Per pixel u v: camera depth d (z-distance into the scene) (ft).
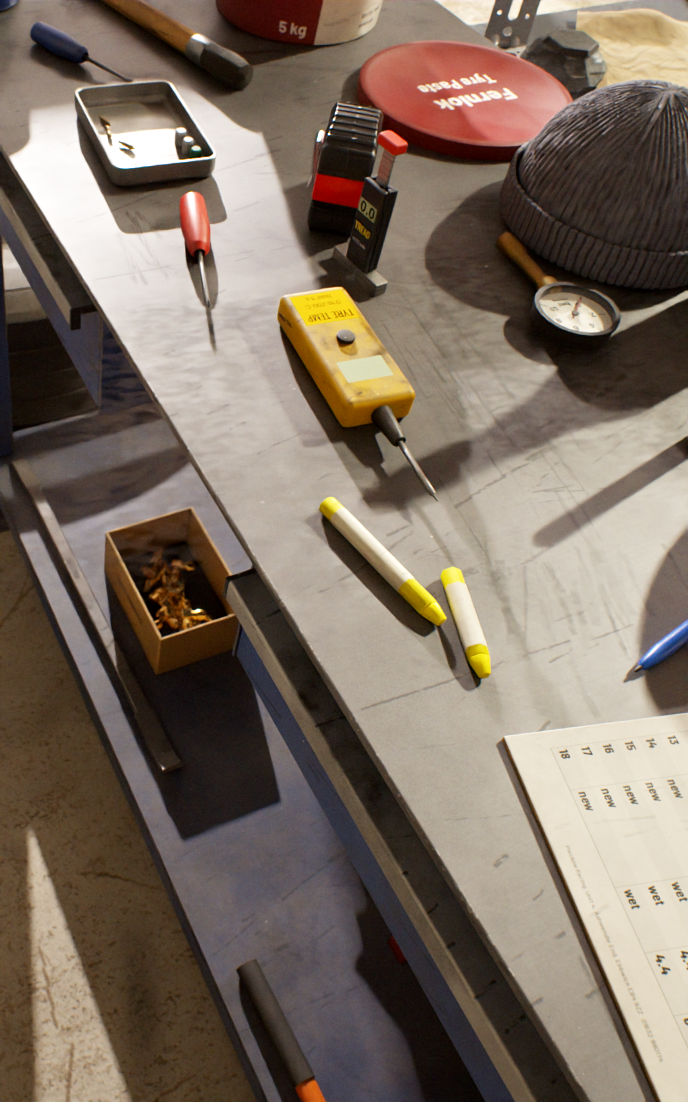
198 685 4.704
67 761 4.980
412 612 2.075
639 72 4.278
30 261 3.582
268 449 2.359
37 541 5.209
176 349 2.574
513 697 1.956
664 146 2.687
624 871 1.727
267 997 3.761
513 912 1.684
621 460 2.400
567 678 1.991
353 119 2.800
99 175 3.085
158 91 3.376
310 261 2.855
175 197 3.030
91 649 4.800
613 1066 1.539
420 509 2.262
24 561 5.251
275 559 2.146
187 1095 4.061
